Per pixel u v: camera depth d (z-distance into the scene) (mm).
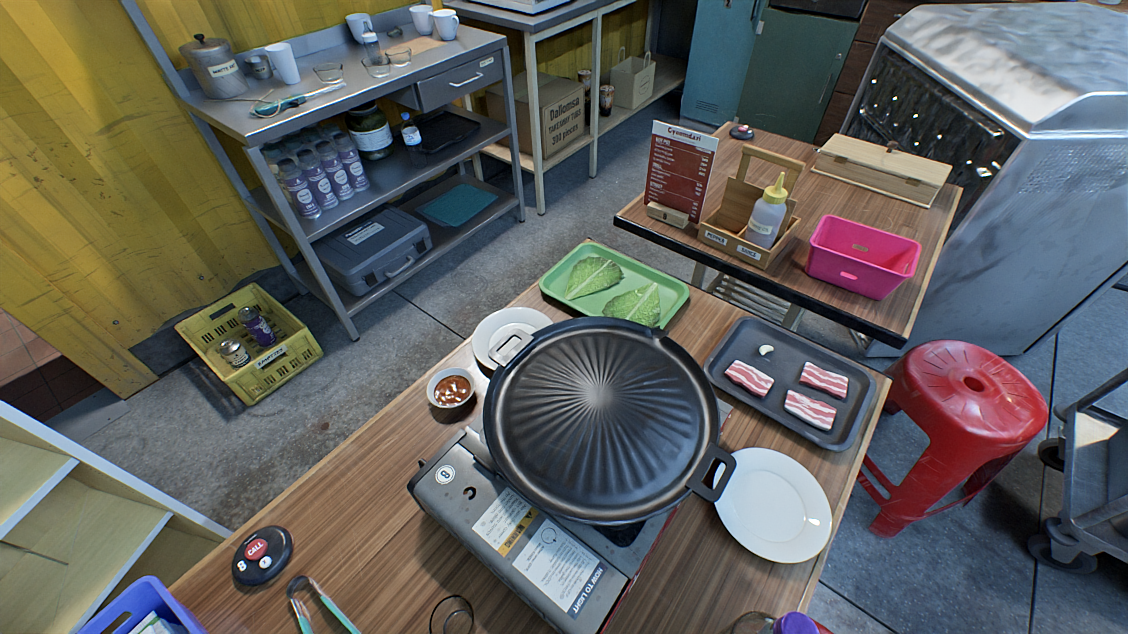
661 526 544
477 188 2298
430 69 1542
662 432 573
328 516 644
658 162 1037
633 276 967
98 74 1287
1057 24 1340
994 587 1213
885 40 1558
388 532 628
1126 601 1187
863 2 2053
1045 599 1193
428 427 736
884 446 1488
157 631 503
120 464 1488
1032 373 1672
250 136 1214
